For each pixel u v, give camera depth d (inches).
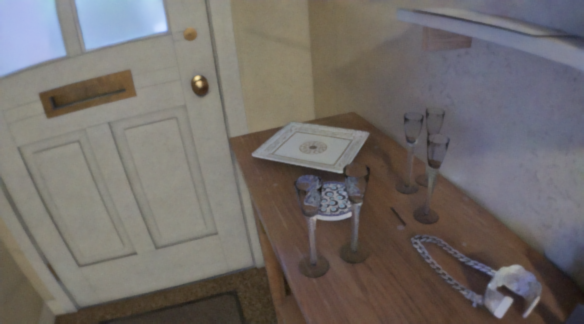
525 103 15.84
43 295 46.47
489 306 13.38
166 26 37.28
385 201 21.83
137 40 36.42
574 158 13.52
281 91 45.26
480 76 18.53
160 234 49.86
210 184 48.28
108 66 36.27
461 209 20.32
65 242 44.52
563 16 12.15
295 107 47.06
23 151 36.89
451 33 17.65
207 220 51.59
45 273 44.33
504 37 11.80
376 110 31.73
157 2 35.62
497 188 19.21
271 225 20.69
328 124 32.93
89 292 49.56
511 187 18.06
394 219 20.21
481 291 14.75
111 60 36.09
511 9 14.93
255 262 58.09
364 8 28.87
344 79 36.63
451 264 16.57
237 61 40.87
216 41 38.85
